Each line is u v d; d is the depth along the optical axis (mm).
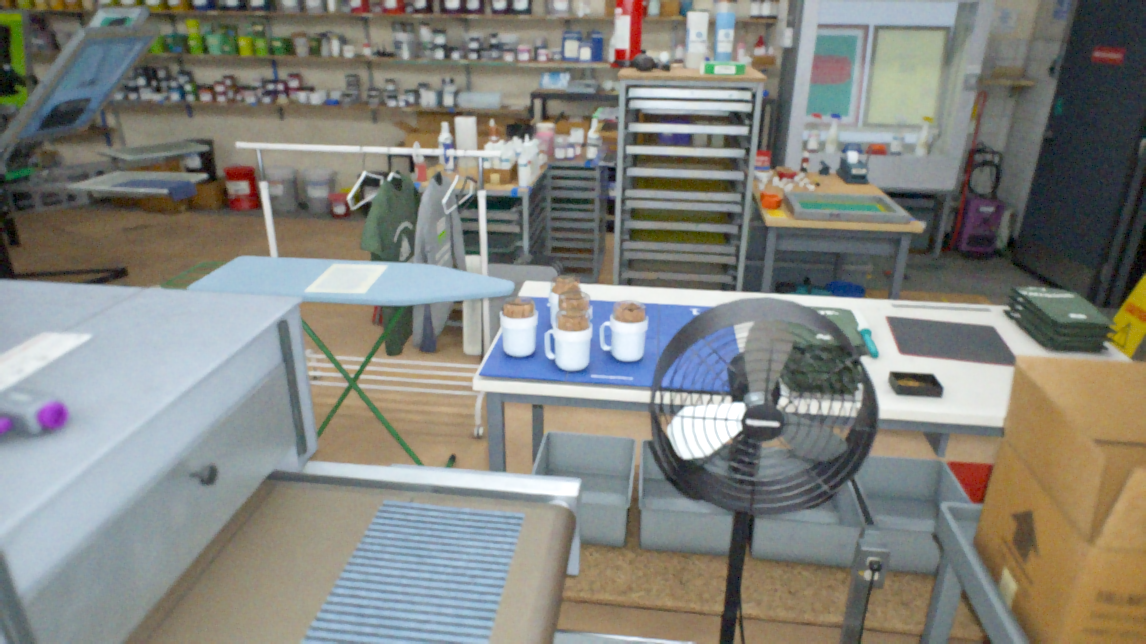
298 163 7085
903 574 2242
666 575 2225
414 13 6238
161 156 4714
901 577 2230
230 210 6941
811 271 4723
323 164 7059
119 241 5982
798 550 2261
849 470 1508
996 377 1930
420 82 6653
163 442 1102
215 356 1232
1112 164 4653
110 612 1001
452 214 3374
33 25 6728
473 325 4039
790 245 3507
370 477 1531
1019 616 1246
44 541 892
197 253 5717
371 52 6491
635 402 1871
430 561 1311
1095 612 1108
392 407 3542
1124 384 1301
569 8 5909
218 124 7030
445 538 1369
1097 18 4812
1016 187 6052
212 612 1200
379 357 4049
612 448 2663
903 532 2180
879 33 5791
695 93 3540
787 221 3396
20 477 910
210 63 6814
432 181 3025
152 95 6600
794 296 2467
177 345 1270
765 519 2226
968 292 5125
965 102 5328
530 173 4018
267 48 6366
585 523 2317
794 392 1840
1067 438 1117
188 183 3938
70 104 3851
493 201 4338
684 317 2265
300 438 1514
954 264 5701
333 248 5880
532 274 3845
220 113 6986
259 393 1353
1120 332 3749
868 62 5922
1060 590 1130
